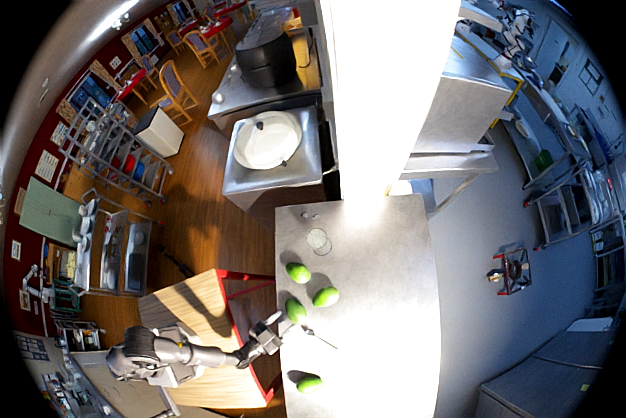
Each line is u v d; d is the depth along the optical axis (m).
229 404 0.473
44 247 1.269
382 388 0.465
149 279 1.710
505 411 0.432
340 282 0.599
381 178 0.526
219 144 2.103
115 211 2.183
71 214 2.056
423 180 1.405
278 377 0.678
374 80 0.237
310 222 0.673
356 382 0.486
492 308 1.161
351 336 0.541
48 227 1.351
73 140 0.671
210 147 2.116
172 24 4.328
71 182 2.017
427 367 0.462
